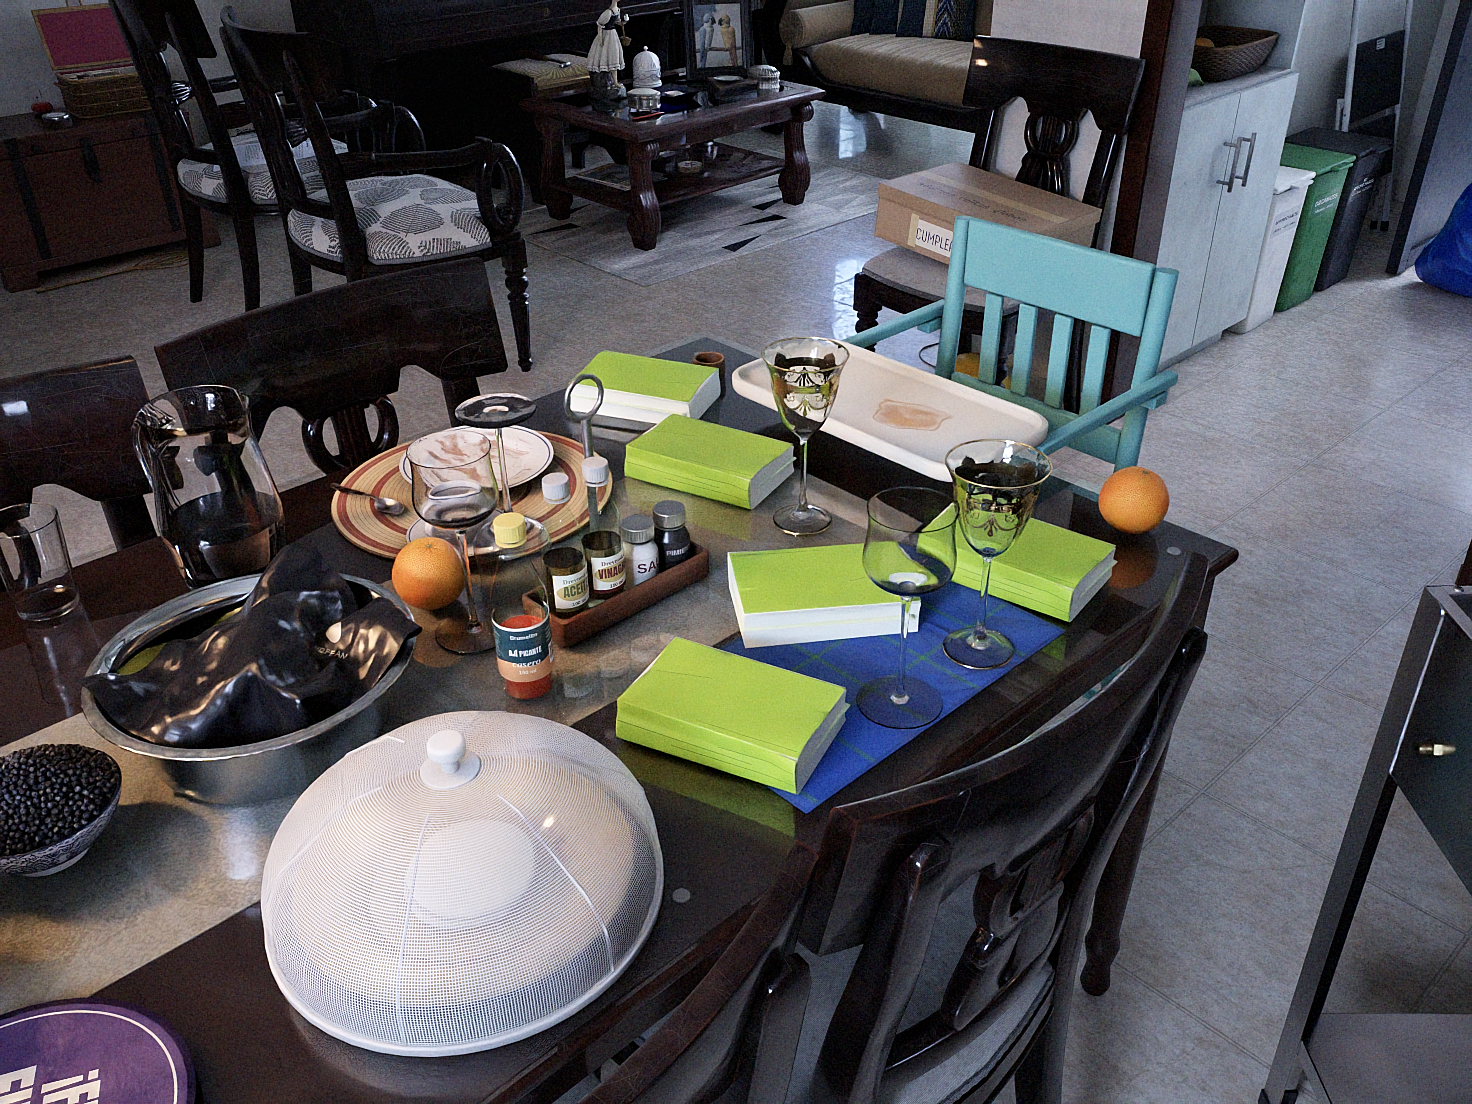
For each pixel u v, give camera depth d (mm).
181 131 3757
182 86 3968
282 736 1037
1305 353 3753
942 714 1182
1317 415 3403
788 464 1565
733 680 1164
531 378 3680
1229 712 2356
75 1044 881
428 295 1763
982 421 1587
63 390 1473
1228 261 3556
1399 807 2141
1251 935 1913
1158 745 1137
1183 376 3629
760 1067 812
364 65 4764
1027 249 1805
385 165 3250
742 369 1709
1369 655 2500
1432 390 3523
